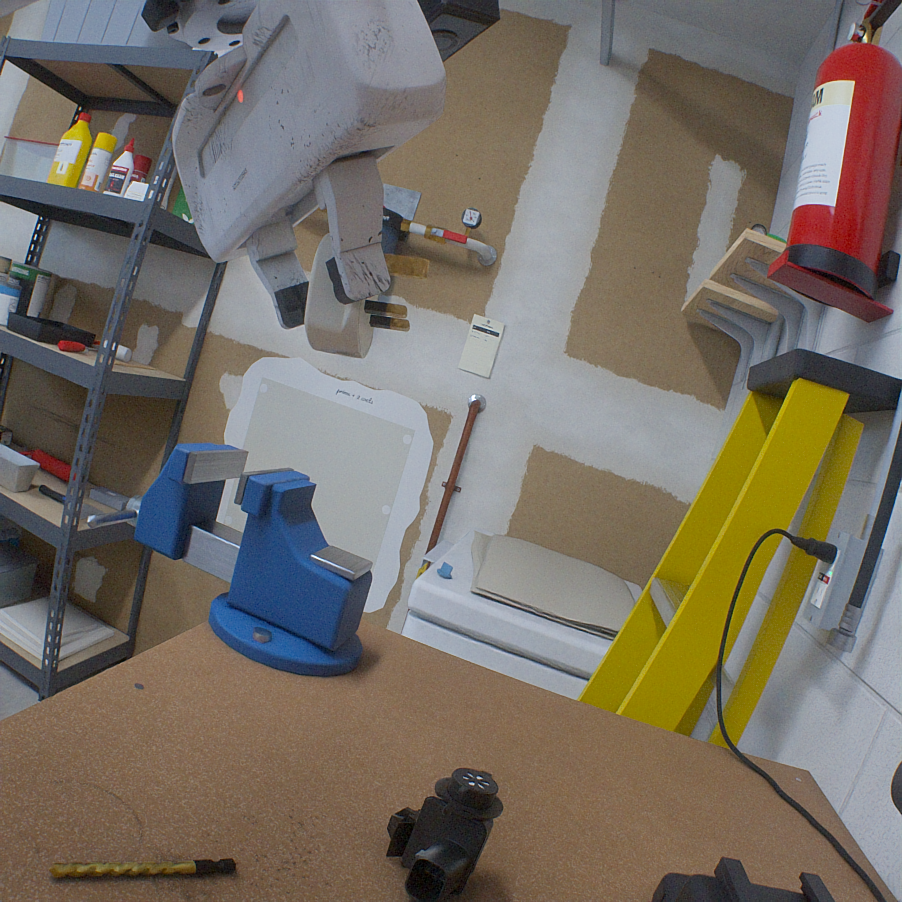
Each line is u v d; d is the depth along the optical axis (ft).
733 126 5.786
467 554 4.925
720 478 3.167
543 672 3.729
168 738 1.292
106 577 7.105
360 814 1.288
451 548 4.983
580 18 6.007
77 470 5.385
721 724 2.209
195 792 1.156
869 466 2.544
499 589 4.043
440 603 3.822
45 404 7.212
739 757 2.106
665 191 5.940
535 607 3.932
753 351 5.375
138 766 1.156
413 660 2.216
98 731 1.203
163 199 5.502
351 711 1.725
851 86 2.535
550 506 6.220
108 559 7.091
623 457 6.091
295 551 1.902
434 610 3.829
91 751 1.131
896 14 3.176
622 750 1.987
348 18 0.604
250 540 1.916
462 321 6.315
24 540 7.336
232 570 1.993
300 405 6.609
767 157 5.739
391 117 0.649
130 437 6.987
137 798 1.064
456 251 6.306
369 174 0.791
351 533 6.552
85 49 5.339
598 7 5.968
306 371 6.593
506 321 6.244
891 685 1.831
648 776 1.845
